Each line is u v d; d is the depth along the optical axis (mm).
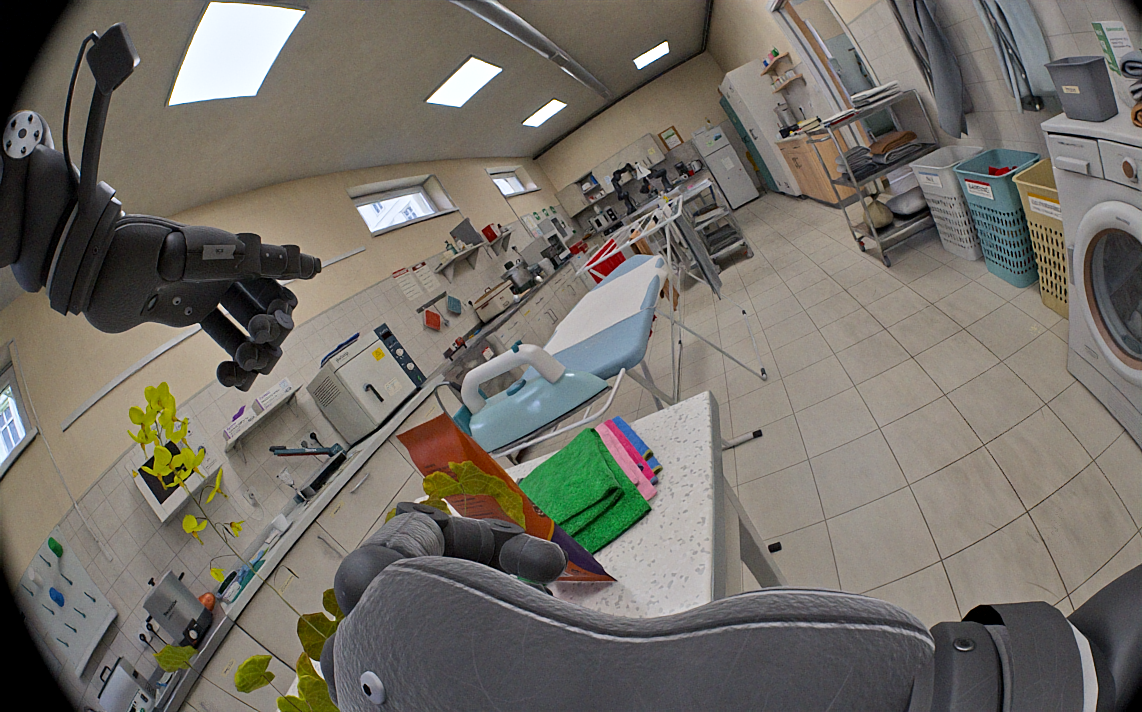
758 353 2124
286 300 186
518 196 5763
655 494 358
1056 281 757
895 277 1840
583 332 990
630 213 6277
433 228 3699
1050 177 709
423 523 90
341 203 2713
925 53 1037
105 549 500
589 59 3905
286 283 2051
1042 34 339
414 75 2256
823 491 1142
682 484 348
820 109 3050
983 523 636
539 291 3809
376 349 2023
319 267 213
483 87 3172
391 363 2082
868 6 1281
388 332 2151
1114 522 256
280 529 1184
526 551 108
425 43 1958
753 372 1867
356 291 2598
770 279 2940
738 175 6009
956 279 1441
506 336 3045
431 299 3212
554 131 6269
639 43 4112
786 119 3715
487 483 221
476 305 3684
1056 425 602
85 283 55
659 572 272
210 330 162
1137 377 269
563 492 380
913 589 661
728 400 1958
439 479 197
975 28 681
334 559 1251
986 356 1013
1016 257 1097
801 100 3364
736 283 3318
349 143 2496
